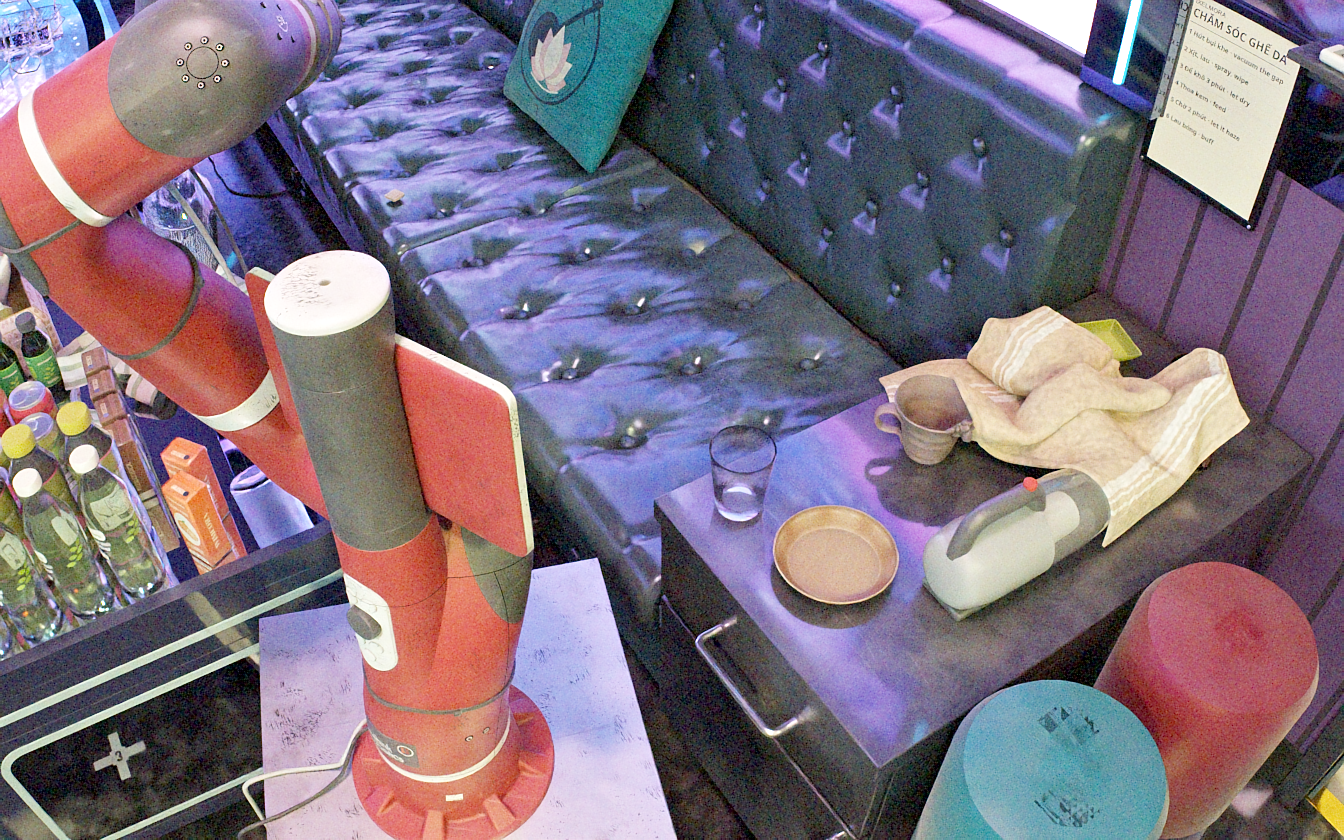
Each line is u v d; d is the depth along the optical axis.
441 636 0.892
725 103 2.150
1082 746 1.066
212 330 0.796
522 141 2.391
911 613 1.261
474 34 2.826
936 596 1.268
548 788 1.084
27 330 1.448
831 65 1.849
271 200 2.987
